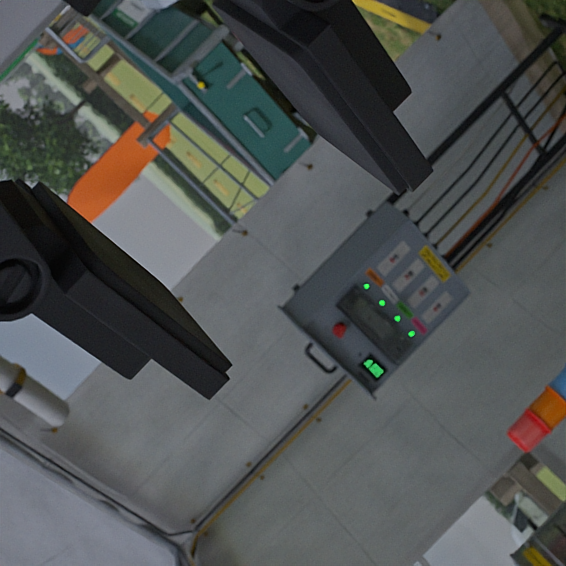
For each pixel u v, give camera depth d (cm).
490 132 348.5
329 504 342.6
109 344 16.8
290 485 358.2
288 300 312.7
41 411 306.7
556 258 345.1
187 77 591.1
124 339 16.9
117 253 17.6
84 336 16.4
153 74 782.3
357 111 15.9
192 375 17.1
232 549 356.8
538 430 224.0
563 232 349.6
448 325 356.8
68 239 15.6
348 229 340.1
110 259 16.1
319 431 364.1
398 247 305.0
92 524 342.9
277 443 365.9
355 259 305.4
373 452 344.5
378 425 350.0
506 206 331.2
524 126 324.9
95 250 15.5
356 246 308.4
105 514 353.0
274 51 15.8
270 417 362.8
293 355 353.8
